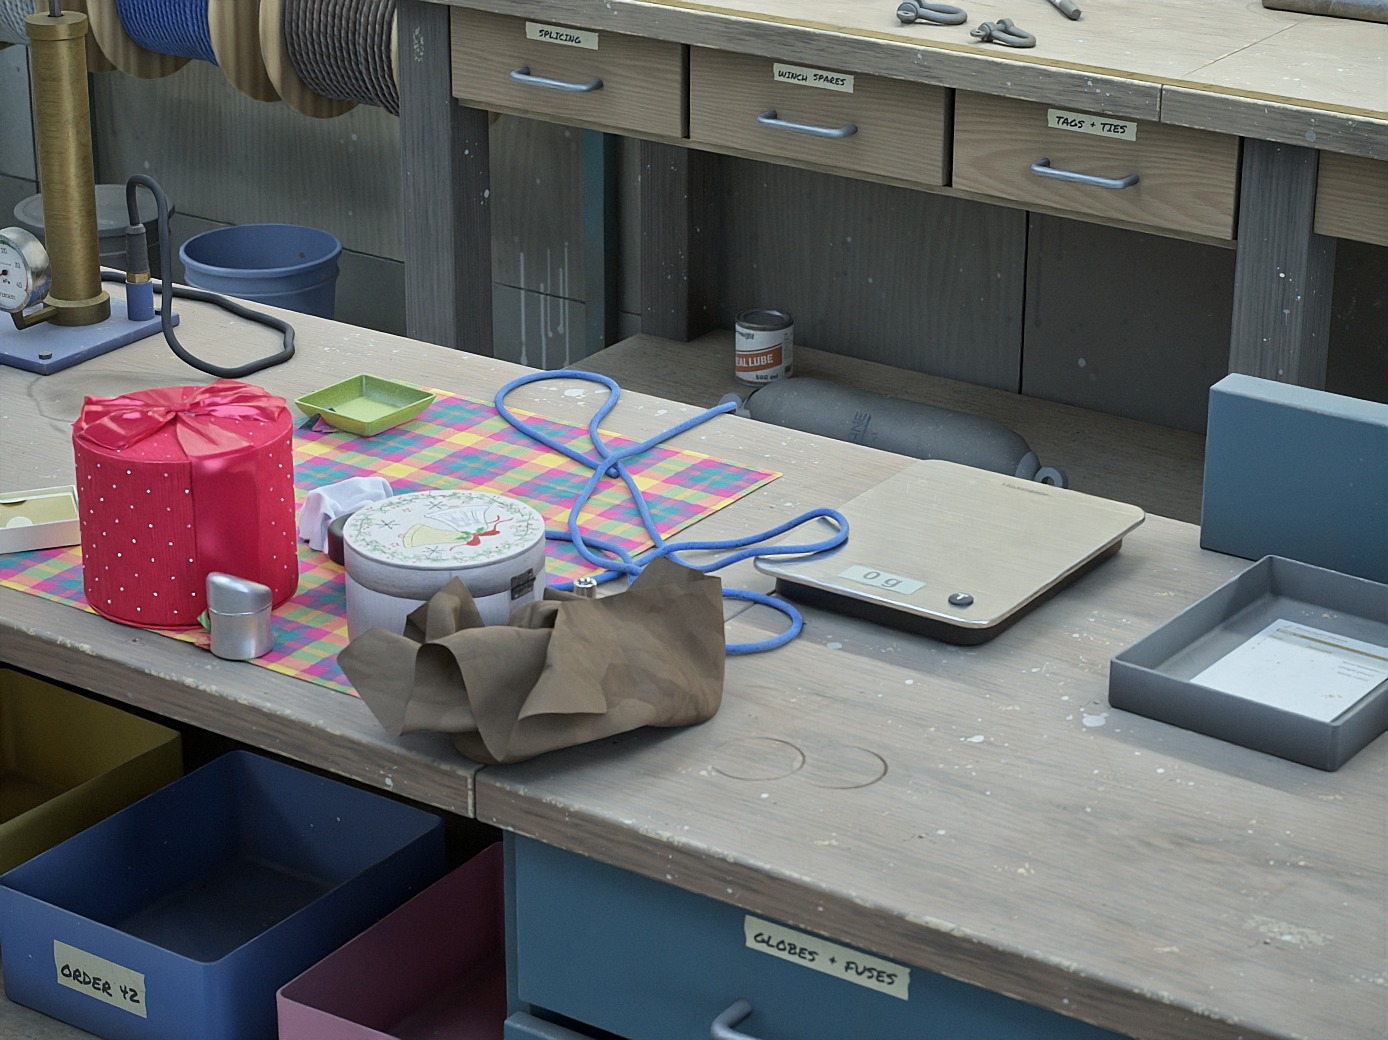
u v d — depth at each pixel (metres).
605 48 4.168
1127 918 1.866
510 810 2.030
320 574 2.334
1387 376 4.464
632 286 5.182
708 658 2.115
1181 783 2.028
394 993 2.544
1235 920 1.864
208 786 2.768
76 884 2.650
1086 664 2.196
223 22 4.931
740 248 5.034
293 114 5.487
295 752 2.128
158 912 2.733
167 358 2.783
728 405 2.662
